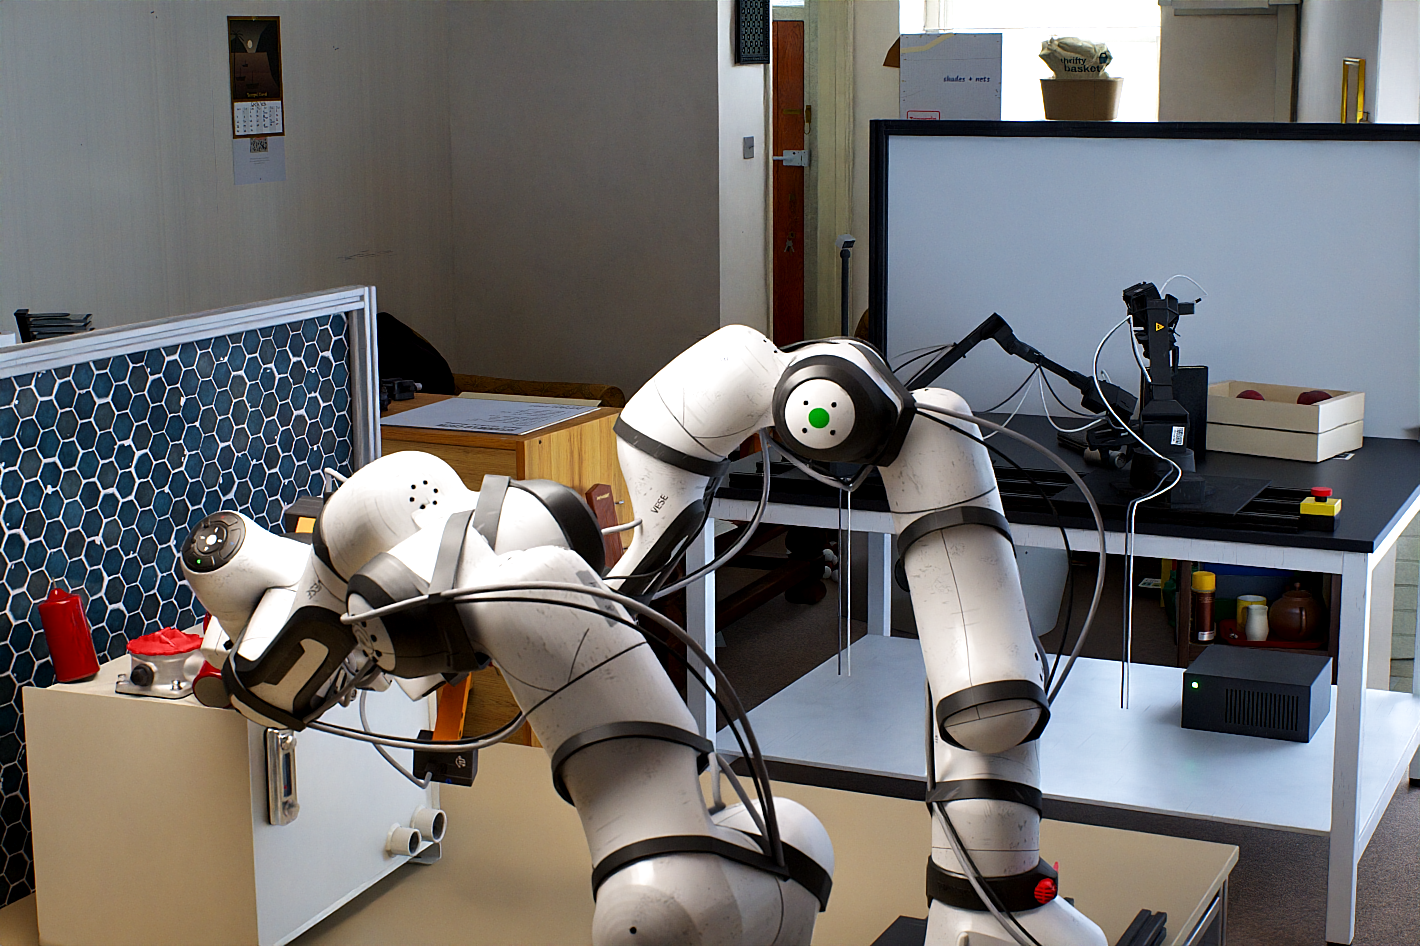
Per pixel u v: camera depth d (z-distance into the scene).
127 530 2.859
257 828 2.458
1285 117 9.047
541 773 3.180
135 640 2.532
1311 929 4.702
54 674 2.754
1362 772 4.962
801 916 1.729
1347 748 4.500
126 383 2.836
